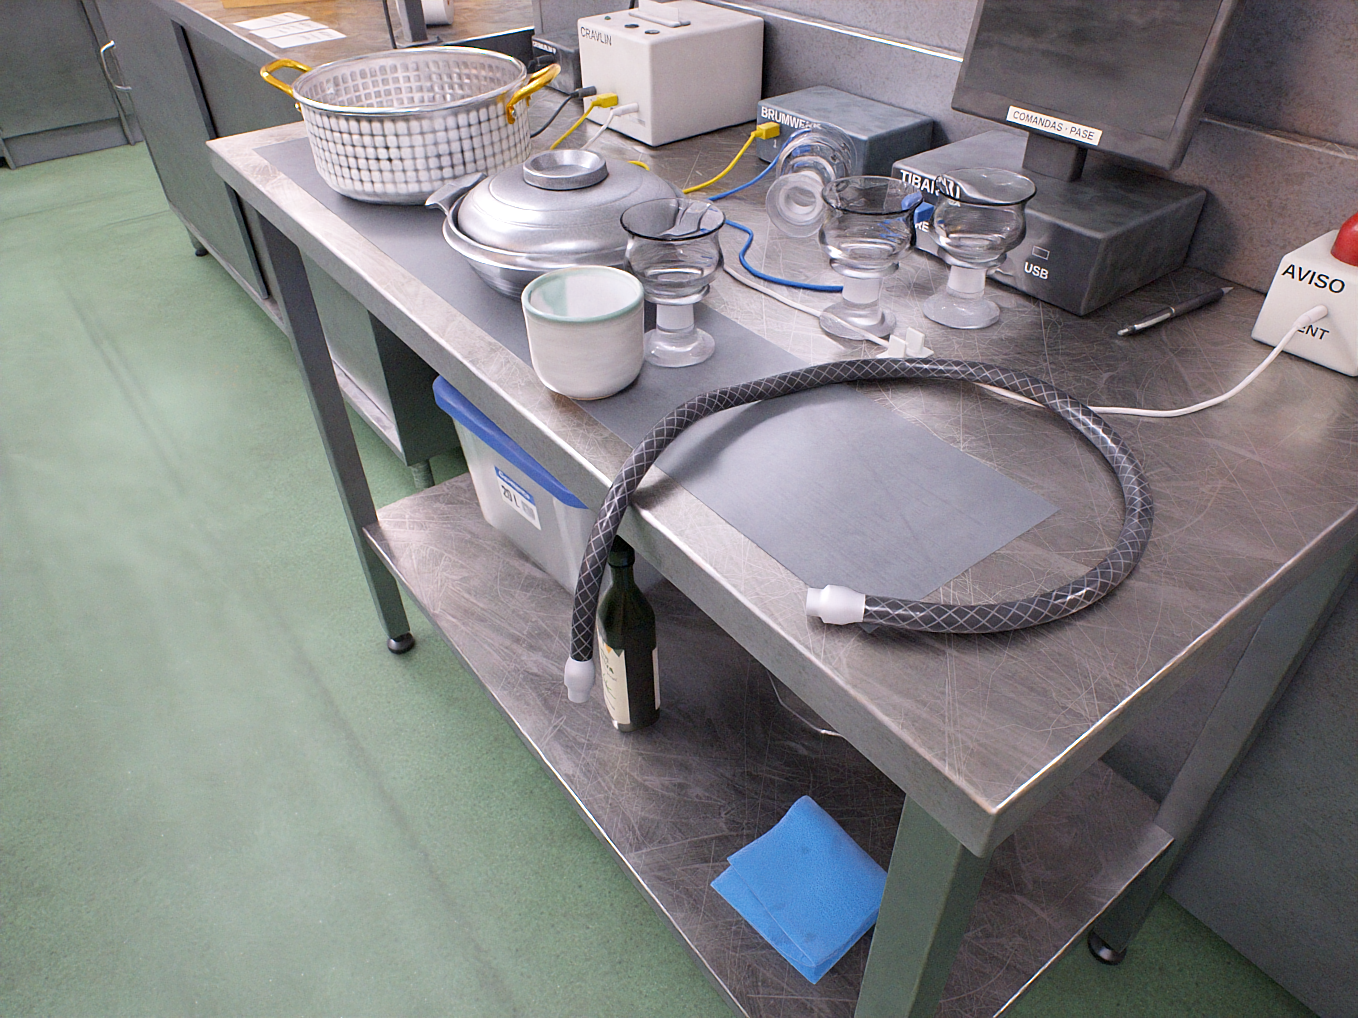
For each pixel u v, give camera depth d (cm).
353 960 127.6
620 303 68.9
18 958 128.7
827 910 98.8
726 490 59.5
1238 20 67.6
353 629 175.7
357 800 147.0
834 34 104.0
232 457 219.3
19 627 177.7
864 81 103.3
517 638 132.1
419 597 138.8
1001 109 82.1
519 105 97.5
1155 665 47.8
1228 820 107.4
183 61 205.6
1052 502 58.1
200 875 137.7
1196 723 105.5
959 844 48.2
